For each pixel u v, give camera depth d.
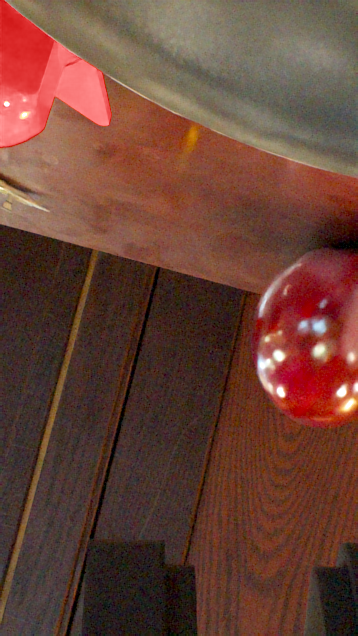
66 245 1.401
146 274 1.378
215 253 0.490
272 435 1.330
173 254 0.507
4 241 1.415
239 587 1.289
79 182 0.465
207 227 0.467
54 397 1.363
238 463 1.326
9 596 1.295
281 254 0.468
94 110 0.377
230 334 1.356
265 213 0.436
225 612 1.284
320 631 0.071
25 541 1.309
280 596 1.282
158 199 0.456
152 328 1.369
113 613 0.068
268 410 1.338
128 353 1.358
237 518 1.310
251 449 1.329
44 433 1.352
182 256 0.506
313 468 1.315
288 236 0.449
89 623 0.067
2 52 0.315
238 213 0.444
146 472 1.324
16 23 0.318
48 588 1.292
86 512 1.310
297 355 0.418
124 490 1.322
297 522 1.301
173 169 0.426
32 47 0.320
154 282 1.392
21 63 0.318
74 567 1.298
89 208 0.488
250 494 1.315
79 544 1.303
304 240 0.448
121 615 0.068
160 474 1.322
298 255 0.464
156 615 0.068
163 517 1.309
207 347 1.355
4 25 0.316
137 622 0.068
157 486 1.319
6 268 1.405
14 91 0.316
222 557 1.300
